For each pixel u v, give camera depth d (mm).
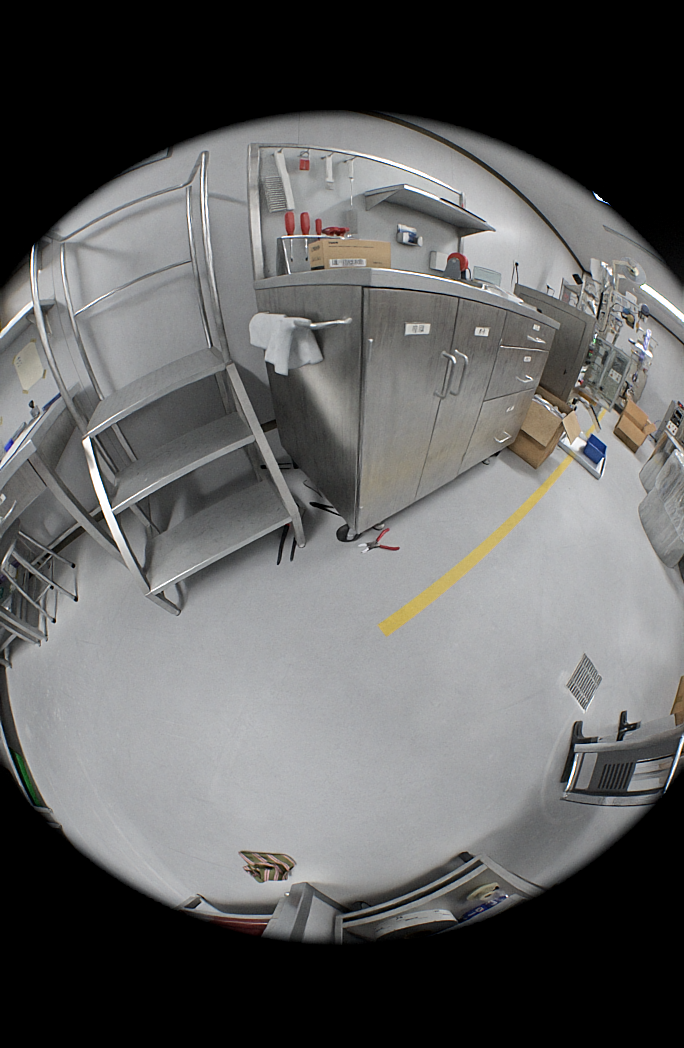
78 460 828
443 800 437
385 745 577
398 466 715
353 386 484
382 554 962
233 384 714
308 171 227
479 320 452
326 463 798
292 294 460
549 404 1181
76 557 933
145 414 962
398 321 374
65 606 761
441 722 607
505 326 507
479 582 881
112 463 915
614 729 398
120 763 412
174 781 436
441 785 474
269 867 250
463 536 1003
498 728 564
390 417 555
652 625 616
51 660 576
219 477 1227
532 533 1004
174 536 774
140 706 584
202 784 454
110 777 349
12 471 270
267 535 1017
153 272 460
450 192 365
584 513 1076
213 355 776
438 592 866
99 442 804
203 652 737
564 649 684
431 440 718
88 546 978
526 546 965
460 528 1027
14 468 273
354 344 409
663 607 647
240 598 860
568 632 721
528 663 681
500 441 966
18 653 502
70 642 663
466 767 501
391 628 799
